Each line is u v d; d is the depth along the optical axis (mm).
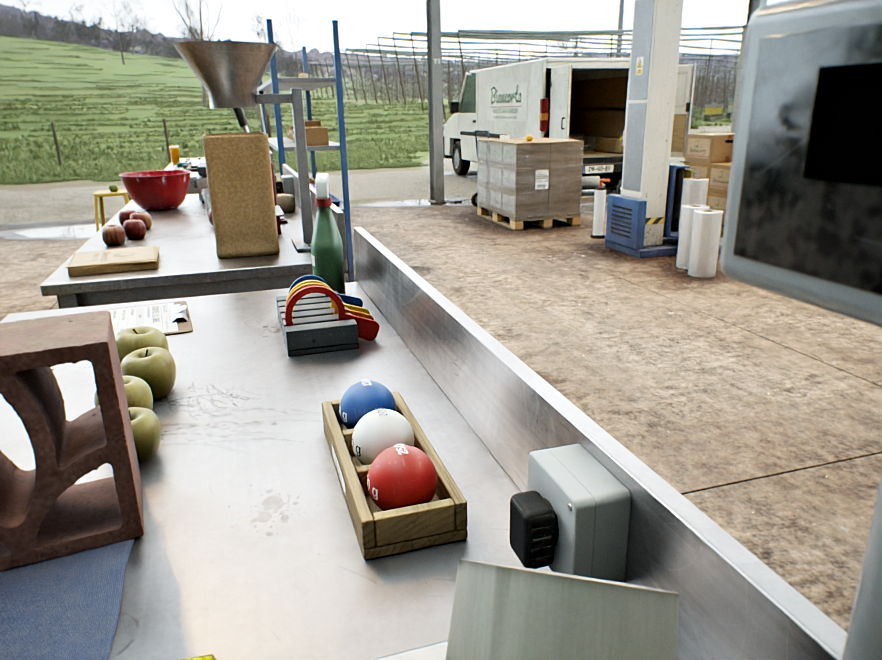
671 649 279
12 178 14365
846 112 199
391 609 541
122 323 1283
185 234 2241
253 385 990
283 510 678
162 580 580
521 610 270
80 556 612
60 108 37076
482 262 5818
